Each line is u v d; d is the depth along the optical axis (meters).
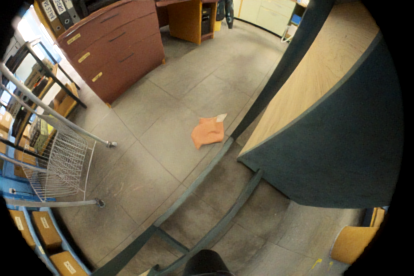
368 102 0.051
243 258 0.404
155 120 0.784
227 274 0.226
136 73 0.832
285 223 0.486
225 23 1.639
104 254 0.343
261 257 0.391
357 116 0.078
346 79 0.073
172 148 0.707
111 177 0.611
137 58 0.743
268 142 0.324
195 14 0.876
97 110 0.822
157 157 0.682
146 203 0.563
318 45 0.220
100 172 0.616
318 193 0.270
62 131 0.471
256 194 0.590
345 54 0.074
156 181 0.623
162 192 0.598
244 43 1.283
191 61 1.053
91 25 0.316
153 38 0.719
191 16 0.920
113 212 0.513
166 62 1.051
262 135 0.417
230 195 0.595
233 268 0.370
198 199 0.587
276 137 0.283
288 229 0.462
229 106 0.838
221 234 0.494
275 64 1.118
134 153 0.686
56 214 0.375
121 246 0.409
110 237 0.426
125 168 0.643
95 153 0.668
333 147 0.150
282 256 0.363
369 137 0.063
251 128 0.768
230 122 0.784
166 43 1.236
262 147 0.366
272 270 0.313
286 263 0.319
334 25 0.105
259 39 1.405
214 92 0.889
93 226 0.436
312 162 0.226
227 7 1.072
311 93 0.183
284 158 0.315
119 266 0.103
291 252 0.363
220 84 0.927
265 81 0.972
